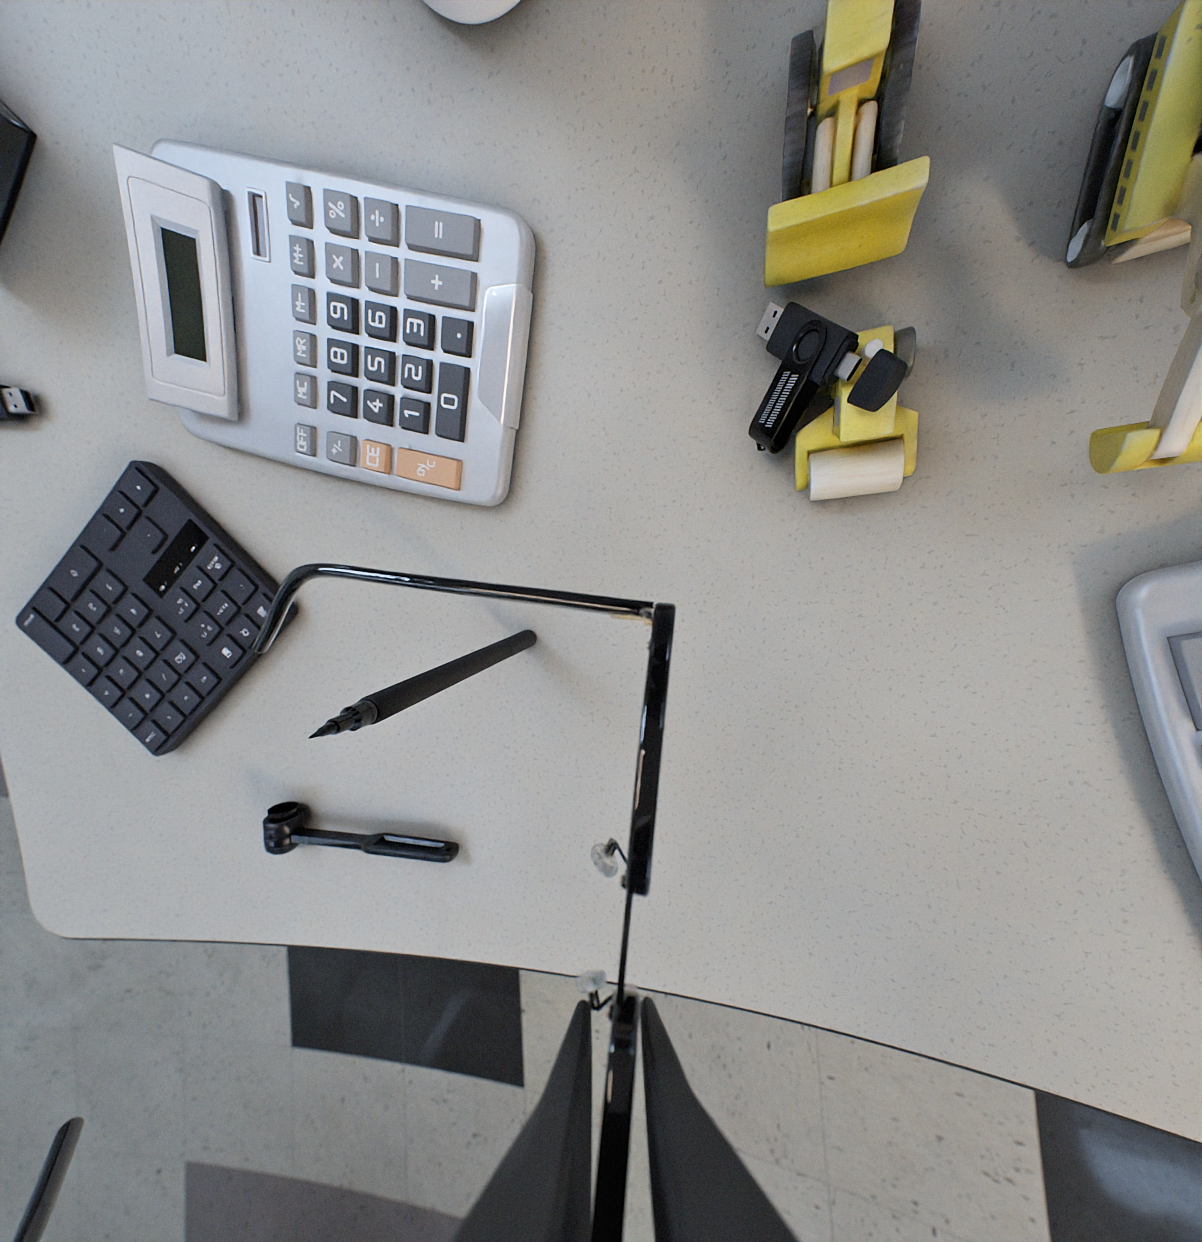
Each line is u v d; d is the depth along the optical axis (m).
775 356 0.243
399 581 0.139
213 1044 1.556
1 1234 1.813
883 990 0.294
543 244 0.275
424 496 0.316
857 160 0.218
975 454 0.243
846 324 0.247
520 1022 1.302
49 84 0.329
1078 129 0.223
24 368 0.368
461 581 0.137
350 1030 1.438
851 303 0.245
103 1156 1.696
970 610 0.253
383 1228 1.488
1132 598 0.230
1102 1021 0.270
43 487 0.383
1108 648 0.244
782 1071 1.144
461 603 0.322
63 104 0.329
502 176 0.275
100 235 0.338
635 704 0.303
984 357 0.237
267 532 0.348
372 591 0.337
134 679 0.379
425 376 0.286
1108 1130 1.006
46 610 0.384
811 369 0.226
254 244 0.303
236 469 0.346
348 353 0.295
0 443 0.384
